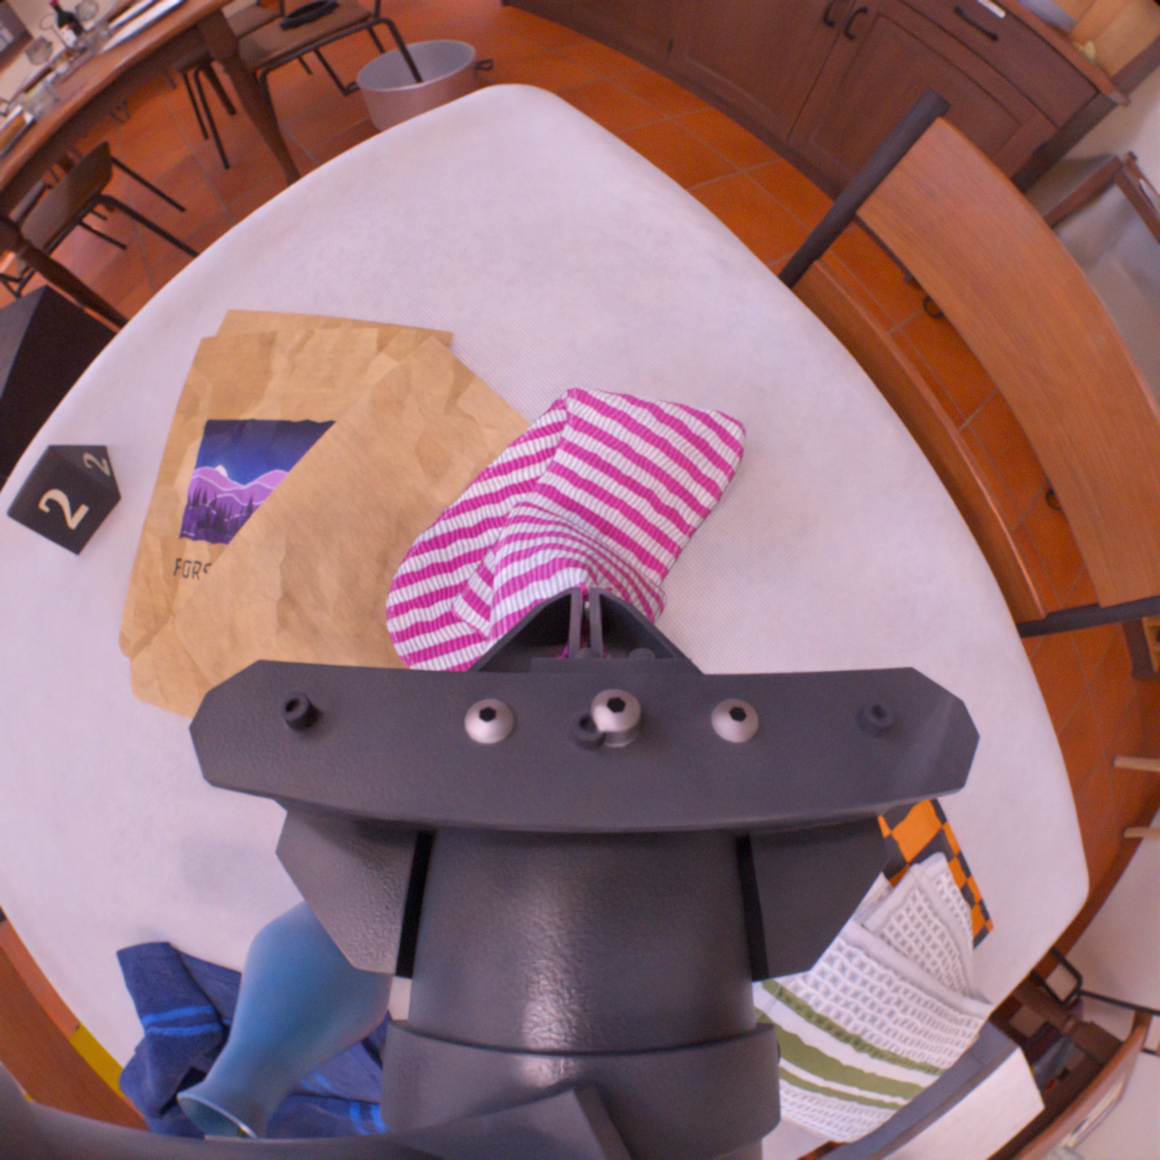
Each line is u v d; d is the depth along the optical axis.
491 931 0.053
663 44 0.909
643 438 0.199
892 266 1.056
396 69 0.923
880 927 0.186
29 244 0.420
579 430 0.201
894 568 0.215
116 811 0.189
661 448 0.200
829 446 0.216
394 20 1.077
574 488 0.202
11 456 0.496
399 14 1.082
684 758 0.053
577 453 0.202
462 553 0.202
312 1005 0.125
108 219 0.969
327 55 1.050
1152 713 1.032
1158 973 0.450
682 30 0.815
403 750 0.053
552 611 0.121
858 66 0.591
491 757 0.053
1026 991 0.587
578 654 0.070
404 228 0.216
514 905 0.055
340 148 1.011
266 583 0.199
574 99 1.052
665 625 0.209
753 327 0.214
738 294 0.214
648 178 0.217
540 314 0.215
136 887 0.186
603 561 0.157
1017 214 0.140
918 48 0.431
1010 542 0.271
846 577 0.214
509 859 0.060
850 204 0.221
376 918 0.064
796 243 1.041
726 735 0.055
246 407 0.204
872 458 0.213
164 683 0.194
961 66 0.392
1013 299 0.177
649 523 0.204
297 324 0.209
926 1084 0.143
